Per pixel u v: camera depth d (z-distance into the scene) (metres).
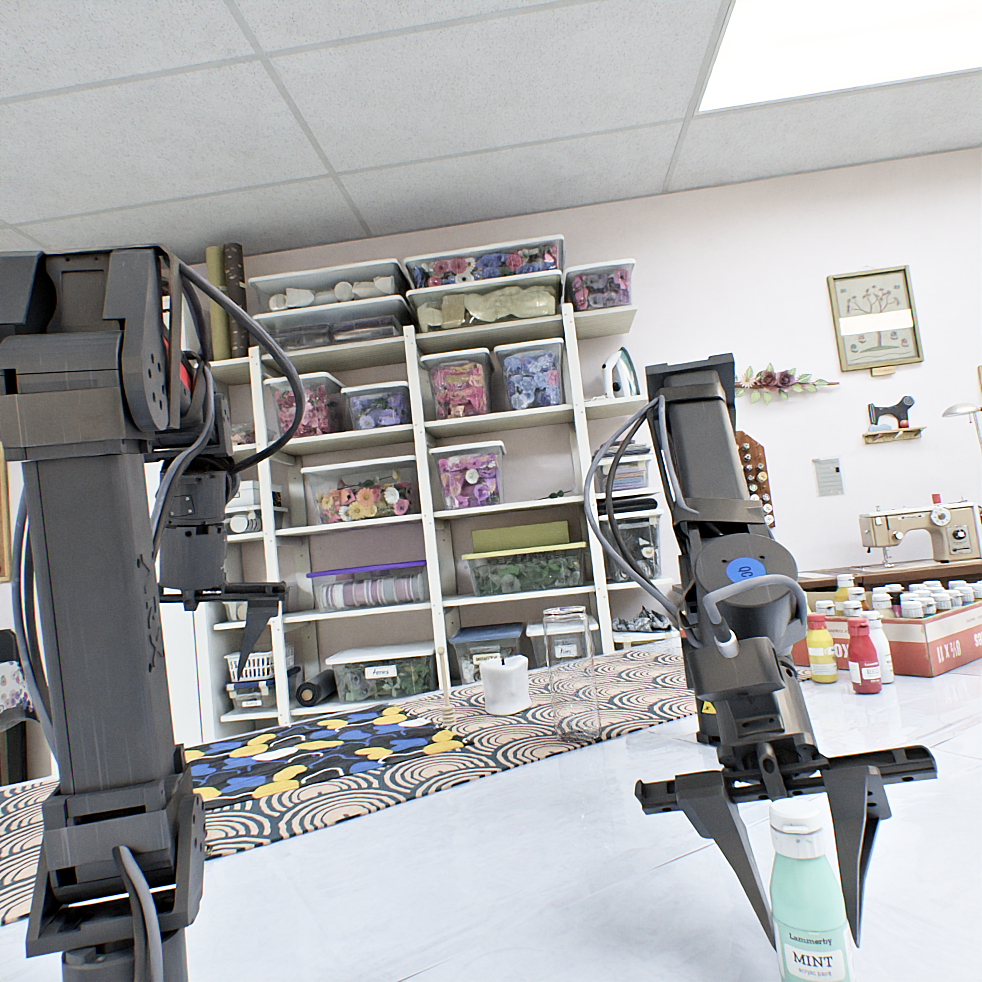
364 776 0.807
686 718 0.915
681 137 2.449
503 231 2.907
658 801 0.450
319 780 0.806
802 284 2.775
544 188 2.705
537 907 0.485
